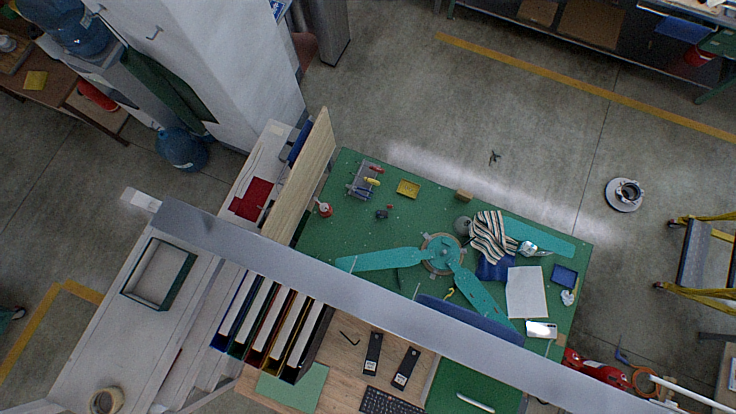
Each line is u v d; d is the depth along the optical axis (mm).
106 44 2325
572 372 782
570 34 3221
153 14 1474
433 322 808
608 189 3045
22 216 3023
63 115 3253
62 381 1313
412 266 2124
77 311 2834
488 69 3362
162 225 864
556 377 780
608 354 2749
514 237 2161
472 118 3238
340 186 2247
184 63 1813
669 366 2727
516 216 2197
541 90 3307
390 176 2262
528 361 788
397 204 2217
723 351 2592
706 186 3077
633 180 2979
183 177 3105
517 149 3164
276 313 1231
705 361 2736
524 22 3276
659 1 2565
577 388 774
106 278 2896
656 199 3050
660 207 3032
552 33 3246
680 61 3173
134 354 1335
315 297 822
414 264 2034
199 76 1892
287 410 1982
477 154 3153
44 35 2354
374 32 3464
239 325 1233
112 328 1358
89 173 3116
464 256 2138
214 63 1777
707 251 2692
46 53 2556
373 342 1478
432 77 3342
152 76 1945
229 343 1207
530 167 3122
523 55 3398
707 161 3133
